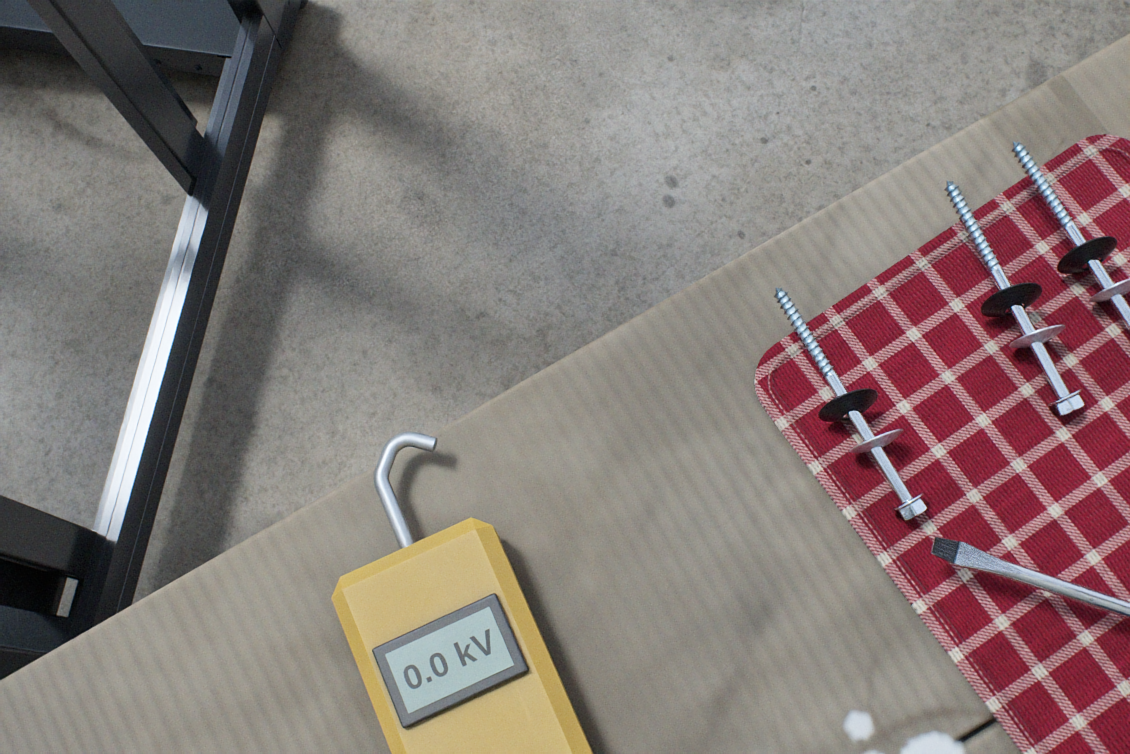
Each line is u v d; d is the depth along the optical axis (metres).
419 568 0.446
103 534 1.232
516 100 1.486
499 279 1.425
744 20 1.496
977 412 0.472
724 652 0.457
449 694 0.430
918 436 0.471
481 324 1.411
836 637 0.456
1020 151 0.476
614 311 1.405
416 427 1.383
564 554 0.470
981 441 0.469
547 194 1.450
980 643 0.449
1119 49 0.513
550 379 0.490
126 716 0.464
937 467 0.467
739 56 1.483
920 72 1.462
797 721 0.448
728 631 0.459
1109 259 0.485
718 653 0.457
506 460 0.482
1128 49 0.512
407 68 1.508
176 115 1.260
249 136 1.400
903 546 0.460
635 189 1.445
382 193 1.464
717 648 0.457
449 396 1.390
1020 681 0.444
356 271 1.439
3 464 1.403
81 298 1.452
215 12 1.433
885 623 0.456
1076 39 1.460
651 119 1.468
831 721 0.448
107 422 1.408
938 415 0.473
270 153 1.488
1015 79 1.452
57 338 1.440
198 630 0.472
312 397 1.401
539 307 1.412
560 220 1.440
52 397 1.421
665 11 1.506
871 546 0.461
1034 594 0.452
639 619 0.462
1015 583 0.454
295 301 1.434
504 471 0.481
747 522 0.469
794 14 1.494
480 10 1.523
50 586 1.230
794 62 1.476
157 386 1.271
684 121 1.464
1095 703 0.441
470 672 0.431
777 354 0.483
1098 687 0.442
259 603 0.473
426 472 0.483
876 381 0.478
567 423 0.484
